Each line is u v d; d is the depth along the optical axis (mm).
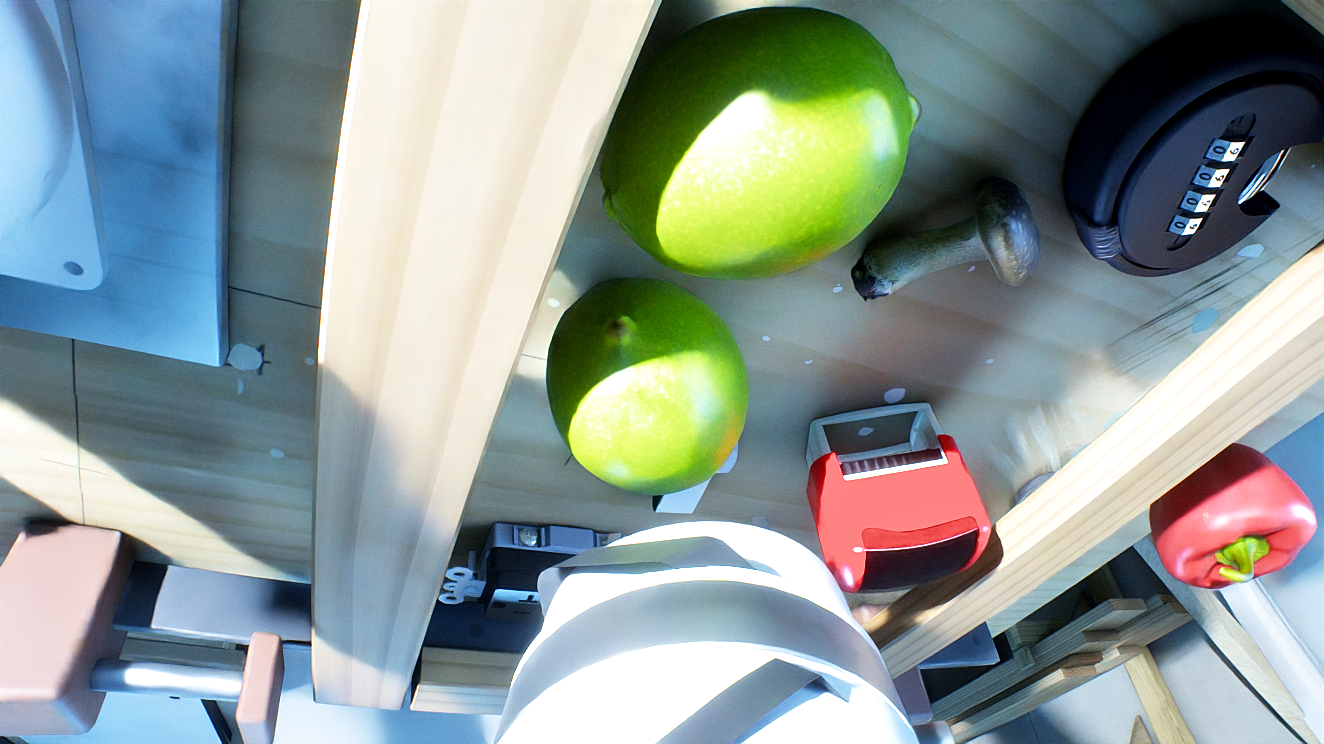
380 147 117
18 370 212
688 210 137
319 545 209
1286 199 227
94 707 270
